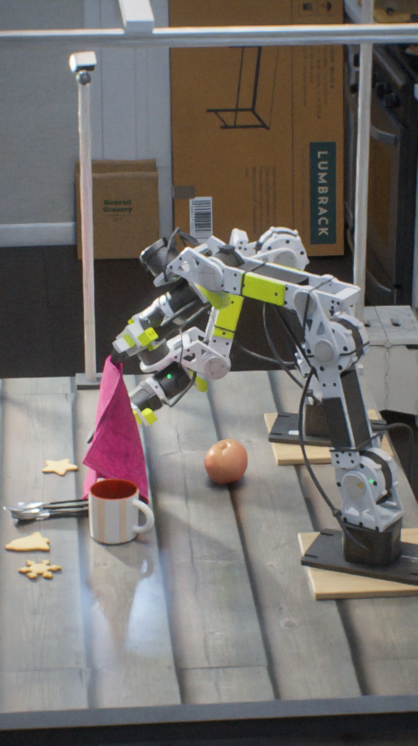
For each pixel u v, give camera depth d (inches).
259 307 270.26
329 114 283.84
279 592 128.30
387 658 120.61
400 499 141.01
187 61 280.32
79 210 285.53
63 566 131.60
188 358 252.99
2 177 290.57
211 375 145.94
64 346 256.82
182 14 278.91
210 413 155.19
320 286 126.38
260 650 121.48
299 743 170.73
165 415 154.82
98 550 133.72
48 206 292.95
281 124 283.45
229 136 283.07
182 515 138.63
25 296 274.23
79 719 115.58
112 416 135.88
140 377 162.01
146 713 115.82
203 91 281.40
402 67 245.39
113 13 283.22
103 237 287.32
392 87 243.12
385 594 127.64
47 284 278.78
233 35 101.38
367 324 238.89
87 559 132.52
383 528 128.52
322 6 280.59
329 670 119.30
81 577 130.18
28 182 291.27
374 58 252.22
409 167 240.37
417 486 218.10
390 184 244.67
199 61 280.48
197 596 127.80
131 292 275.75
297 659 120.49
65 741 116.51
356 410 128.41
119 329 262.50
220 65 280.89
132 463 137.32
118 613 125.73
